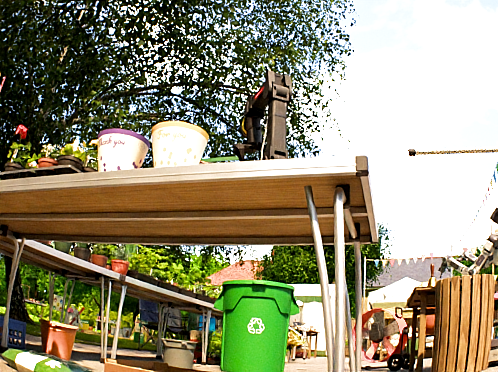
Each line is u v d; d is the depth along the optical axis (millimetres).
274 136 1381
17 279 8943
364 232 1549
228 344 3825
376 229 1405
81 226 1801
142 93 8552
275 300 3874
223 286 4086
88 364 2597
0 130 4836
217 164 1090
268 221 1497
